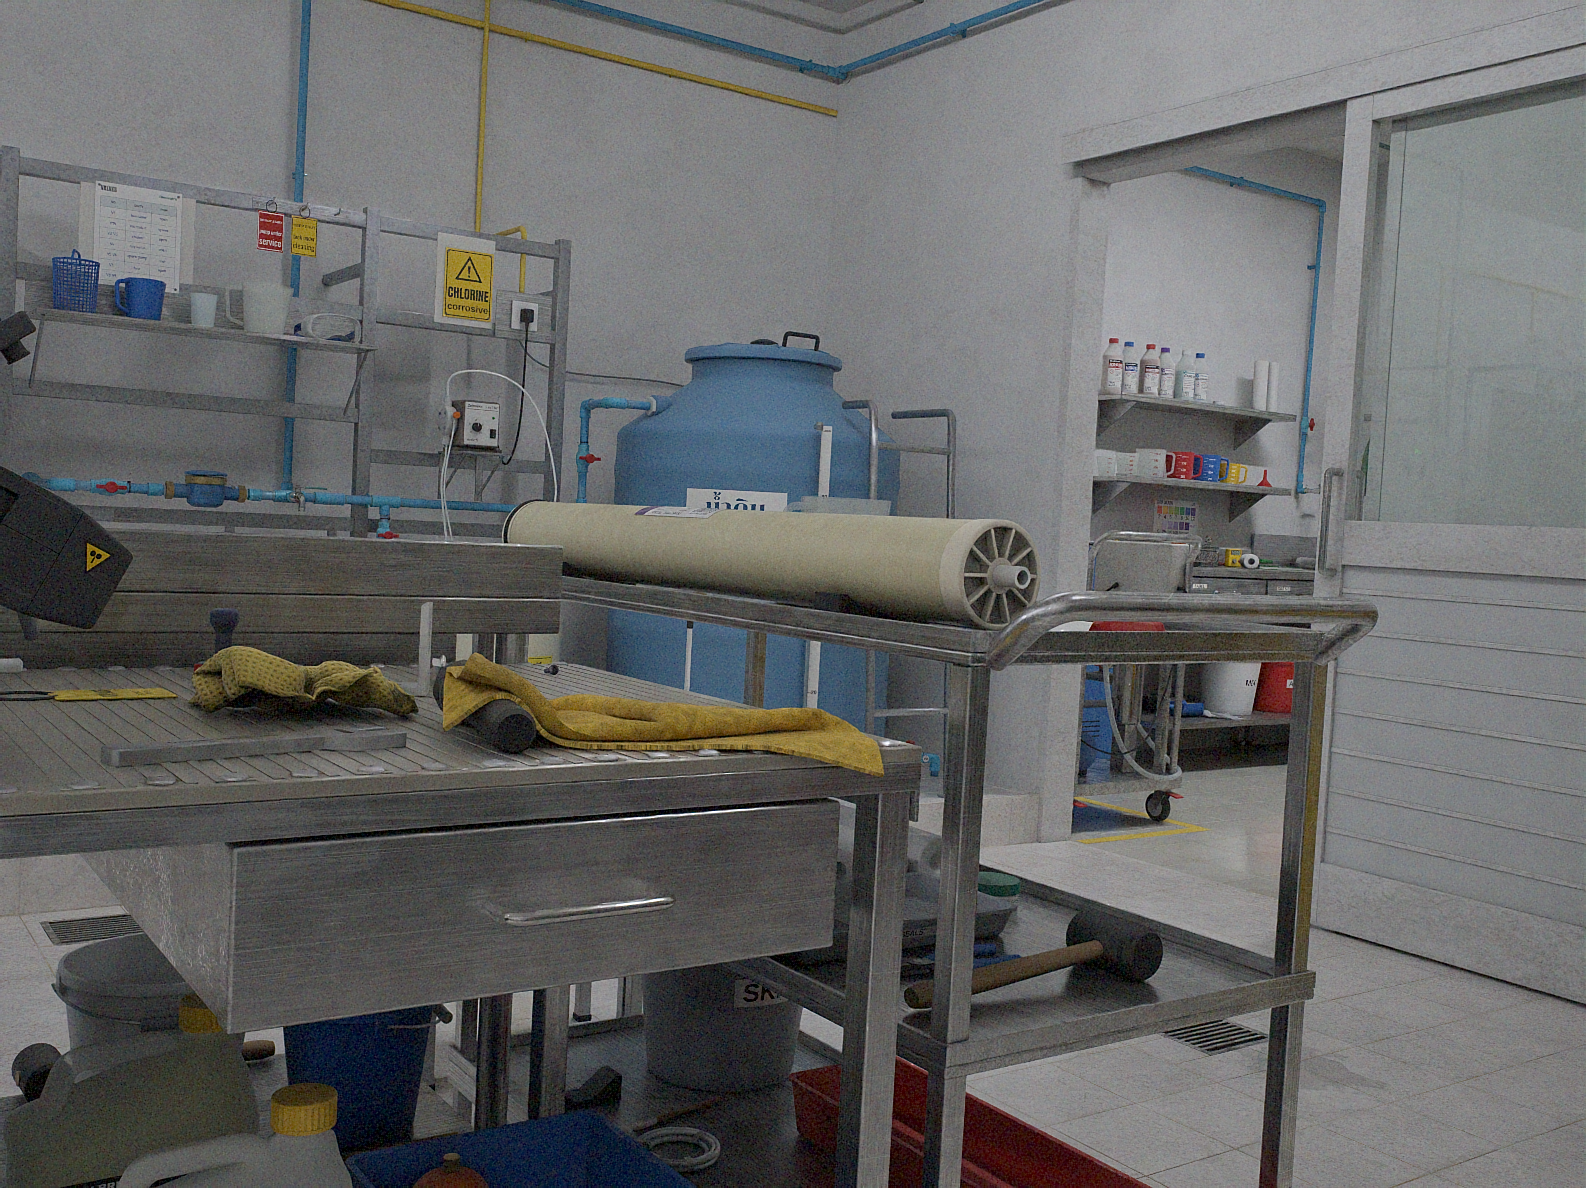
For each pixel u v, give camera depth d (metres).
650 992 2.093
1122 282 6.507
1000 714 4.796
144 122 4.237
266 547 1.493
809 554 1.473
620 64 5.070
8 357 1.039
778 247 5.482
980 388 4.904
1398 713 3.592
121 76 4.195
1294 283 7.171
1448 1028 3.019
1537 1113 2.578
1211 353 6.867
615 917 1.019
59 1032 2.589
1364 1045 2.887
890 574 1.367
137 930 3.213
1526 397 3.390
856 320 5.465
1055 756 4.640
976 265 4.931
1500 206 3.449
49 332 4.135
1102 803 5.386
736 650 4.329
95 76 4.158
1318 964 3.437
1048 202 4.661
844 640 1.379
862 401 4.374
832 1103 1.848
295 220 4.078
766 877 1.088
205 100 4.325
